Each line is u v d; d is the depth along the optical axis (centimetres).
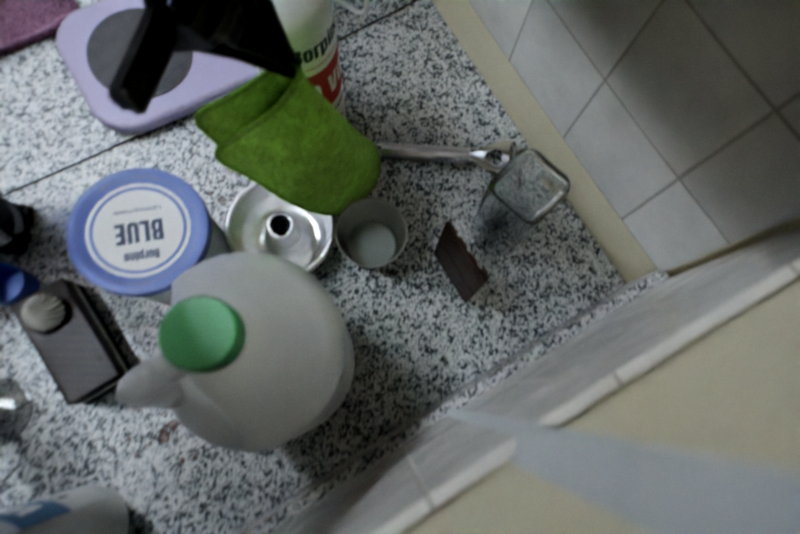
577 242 65.1
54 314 54.9
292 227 58.9
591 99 51.6
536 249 64.7
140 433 58.1
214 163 65.3
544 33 52.9
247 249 61.9
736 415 16.5
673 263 53.5
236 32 31.2
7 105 65.6
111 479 57.0
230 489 57.2
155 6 29.3
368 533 25.1
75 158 64.6
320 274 62.8
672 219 50.2
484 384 52.9
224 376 34.2
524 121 66.5
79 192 63.7
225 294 35.8
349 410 59.5
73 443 57.6
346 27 70.2
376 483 37.9
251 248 62.4
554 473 19.8
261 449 39.8
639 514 13.5
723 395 18.6
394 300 62.5
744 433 15.1
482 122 68.1
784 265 28.9
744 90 37.4
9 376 58.9
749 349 21.9
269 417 37.7
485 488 24.2
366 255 62.7
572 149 58.6
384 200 59.0
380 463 47.4
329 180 49.8
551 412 26.3
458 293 63.0
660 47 41.6
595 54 48.1
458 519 22.3
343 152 47.5
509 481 23.1
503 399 40.0
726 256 45.8
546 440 21.5
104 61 64.4
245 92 38.5
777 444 13.7
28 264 61.6
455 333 61.9
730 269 37.7
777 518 9.4
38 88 66.3
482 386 52.8
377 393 60.0
